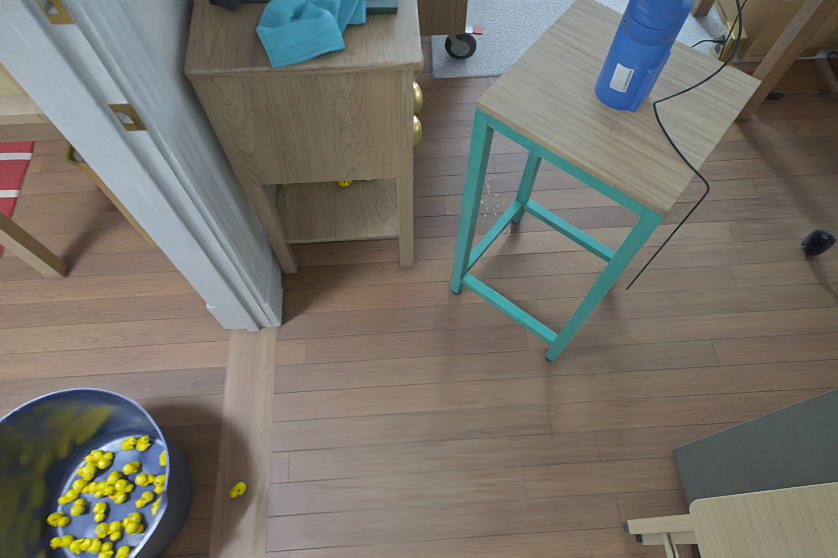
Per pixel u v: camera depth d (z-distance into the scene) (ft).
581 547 4.760
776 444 3.682
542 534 4.802
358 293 5.796
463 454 5.089
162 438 4.155
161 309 5.713
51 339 5.571
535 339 5.577
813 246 5.828
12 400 5.306
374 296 5.781
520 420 5.225
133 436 5.047
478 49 7.318
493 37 7.415
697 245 6.052
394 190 5.581
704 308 5.728
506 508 4.891
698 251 6.020
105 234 6.101
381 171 4.394
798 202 6.295
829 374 5.429
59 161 6.529
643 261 5.966
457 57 7.180
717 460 4.385
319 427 5.193
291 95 3.611
